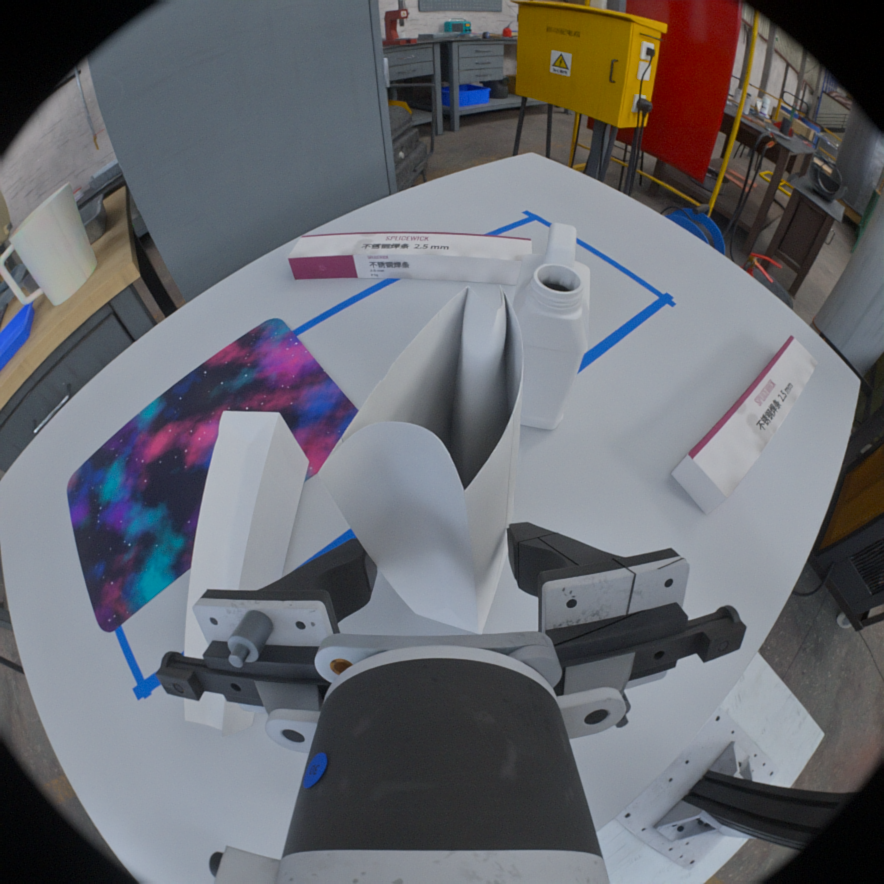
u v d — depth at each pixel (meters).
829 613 0.859
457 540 0.145
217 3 0.211
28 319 0.422
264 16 0.279
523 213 0.584
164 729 0.248
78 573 0.316
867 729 0.578
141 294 1.697
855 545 0.679
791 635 0.853
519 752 0.053
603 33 0.817
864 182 1.844
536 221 0.573
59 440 0.405
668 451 0.376
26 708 0.662
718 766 0.363
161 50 0.226
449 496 0.126
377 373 0.428
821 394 0.412
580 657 0.096
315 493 0.364
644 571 0.100
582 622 0.103
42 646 0.264
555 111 2.948
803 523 0.328
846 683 0.716
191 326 0.486
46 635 0.273
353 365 0.435
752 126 1.155
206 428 0.398
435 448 0.112
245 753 0.248
